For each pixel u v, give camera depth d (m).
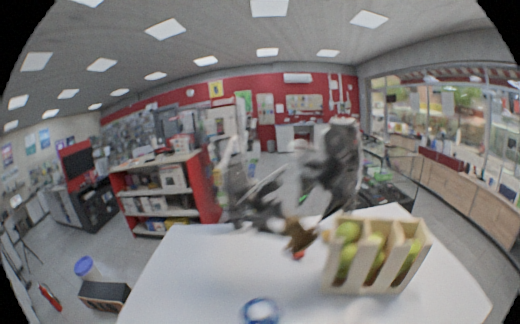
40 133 1.902
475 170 1.259
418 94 2.544
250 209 0.453
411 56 2.211
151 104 5.218
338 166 0.404
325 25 2.306
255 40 3.136
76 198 1.512
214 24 2.124
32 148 1.595
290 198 2.691
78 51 0.951
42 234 1.326
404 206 1.372
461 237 1.075
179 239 0.803
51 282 0.599
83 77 1.810
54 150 2.748
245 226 0.870
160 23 1.555
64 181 1.749
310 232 0.440
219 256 0.694
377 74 3.807
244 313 0.358
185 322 0.383
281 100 5.367
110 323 0.649
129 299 0.413
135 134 5.467
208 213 1.882
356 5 1.400
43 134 2.065
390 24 1.624
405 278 0.354
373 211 0.884
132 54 2.169
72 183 1.602
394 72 3.100
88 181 1.844
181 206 1.810
